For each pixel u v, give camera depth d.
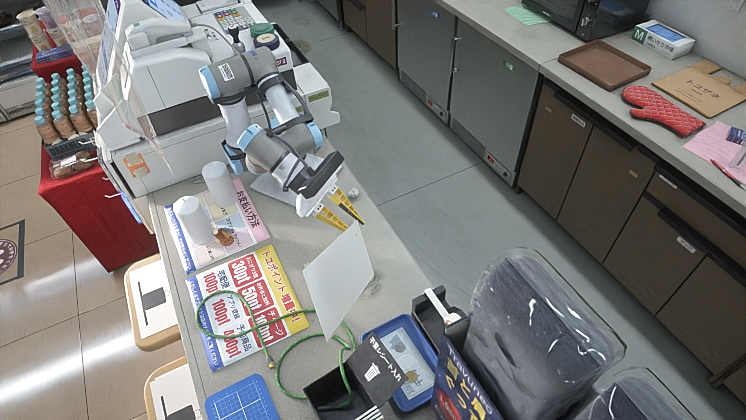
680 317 1.682
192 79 1.232
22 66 3.001
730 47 1.702
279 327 1.063
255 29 1.337
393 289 1.120
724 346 1.546
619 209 1.766
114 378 1.818
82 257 2.246
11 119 3.103
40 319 2.016
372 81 3.176
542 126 1.992
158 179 1.366
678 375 1.720
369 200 1.323
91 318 2.010
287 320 1.074
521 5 2.165
